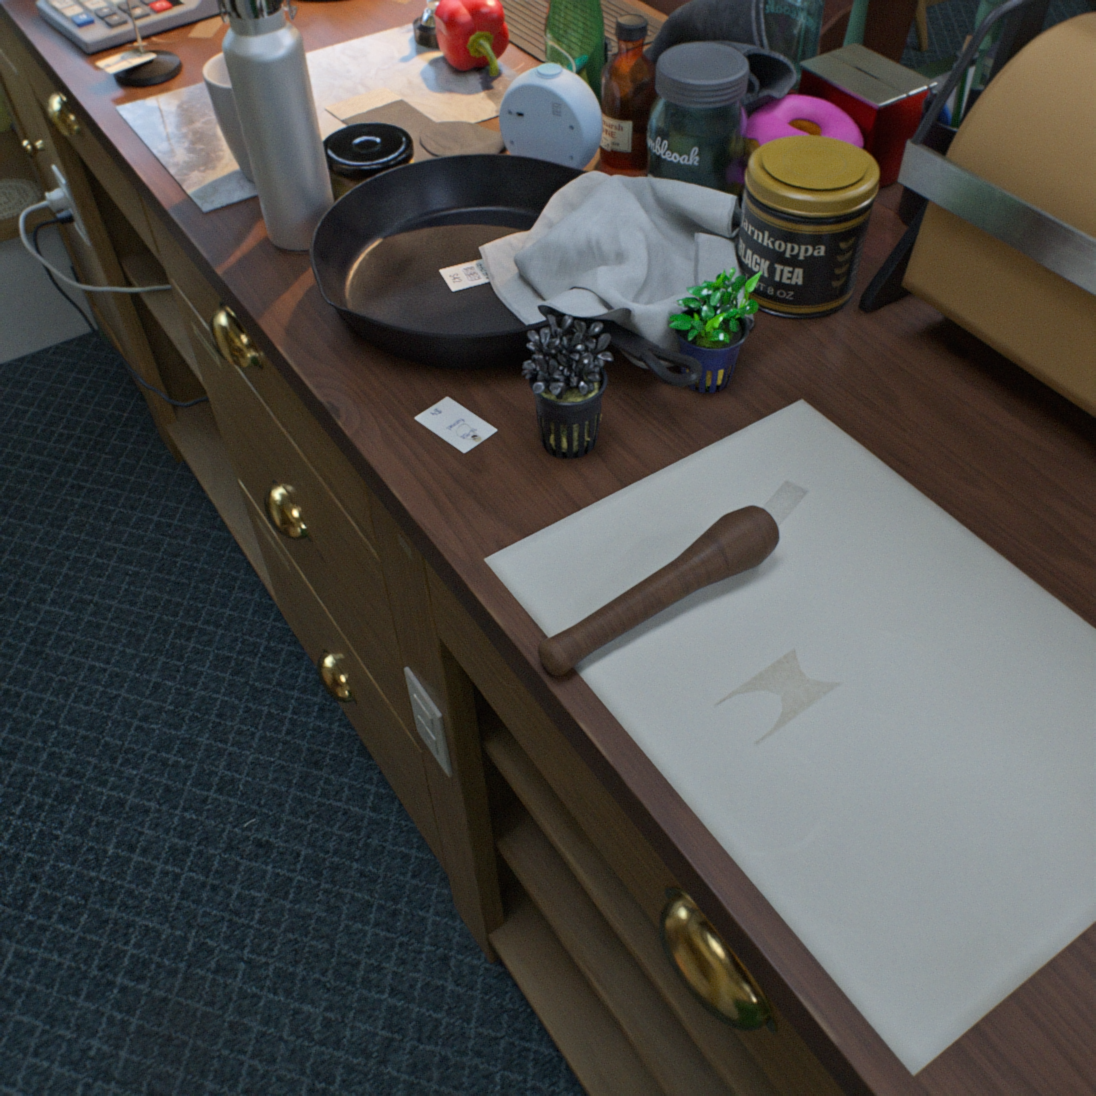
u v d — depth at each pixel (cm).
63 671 180.9
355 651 130.8
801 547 70.6
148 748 170.7
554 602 67.9
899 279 86.8
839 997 51.4
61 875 156.6
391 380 82.8
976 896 54.6
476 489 74.7
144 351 194.6
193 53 122.0
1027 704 62.2
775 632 66.0
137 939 150.1
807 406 80.0
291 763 168.5
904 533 71.3
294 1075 138.0
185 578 194.3
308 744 170.7
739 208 89.7
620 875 75.8
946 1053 49.7
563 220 86.9
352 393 81.8
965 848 56.4
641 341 76.6
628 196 89.6
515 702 78.8
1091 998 51.2
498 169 96.3
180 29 126.4
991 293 76.1
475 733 105.3
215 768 168.1
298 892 154.3
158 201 101.4
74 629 186.9
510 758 107.0
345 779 166.4
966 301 78.2
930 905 54.4
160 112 112.2
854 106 94.8
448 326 86.3
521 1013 142.6
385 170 94.8
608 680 63.8
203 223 98.1
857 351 84.2
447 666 95.1
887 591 68.0
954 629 65.9
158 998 144.7
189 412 209.6
